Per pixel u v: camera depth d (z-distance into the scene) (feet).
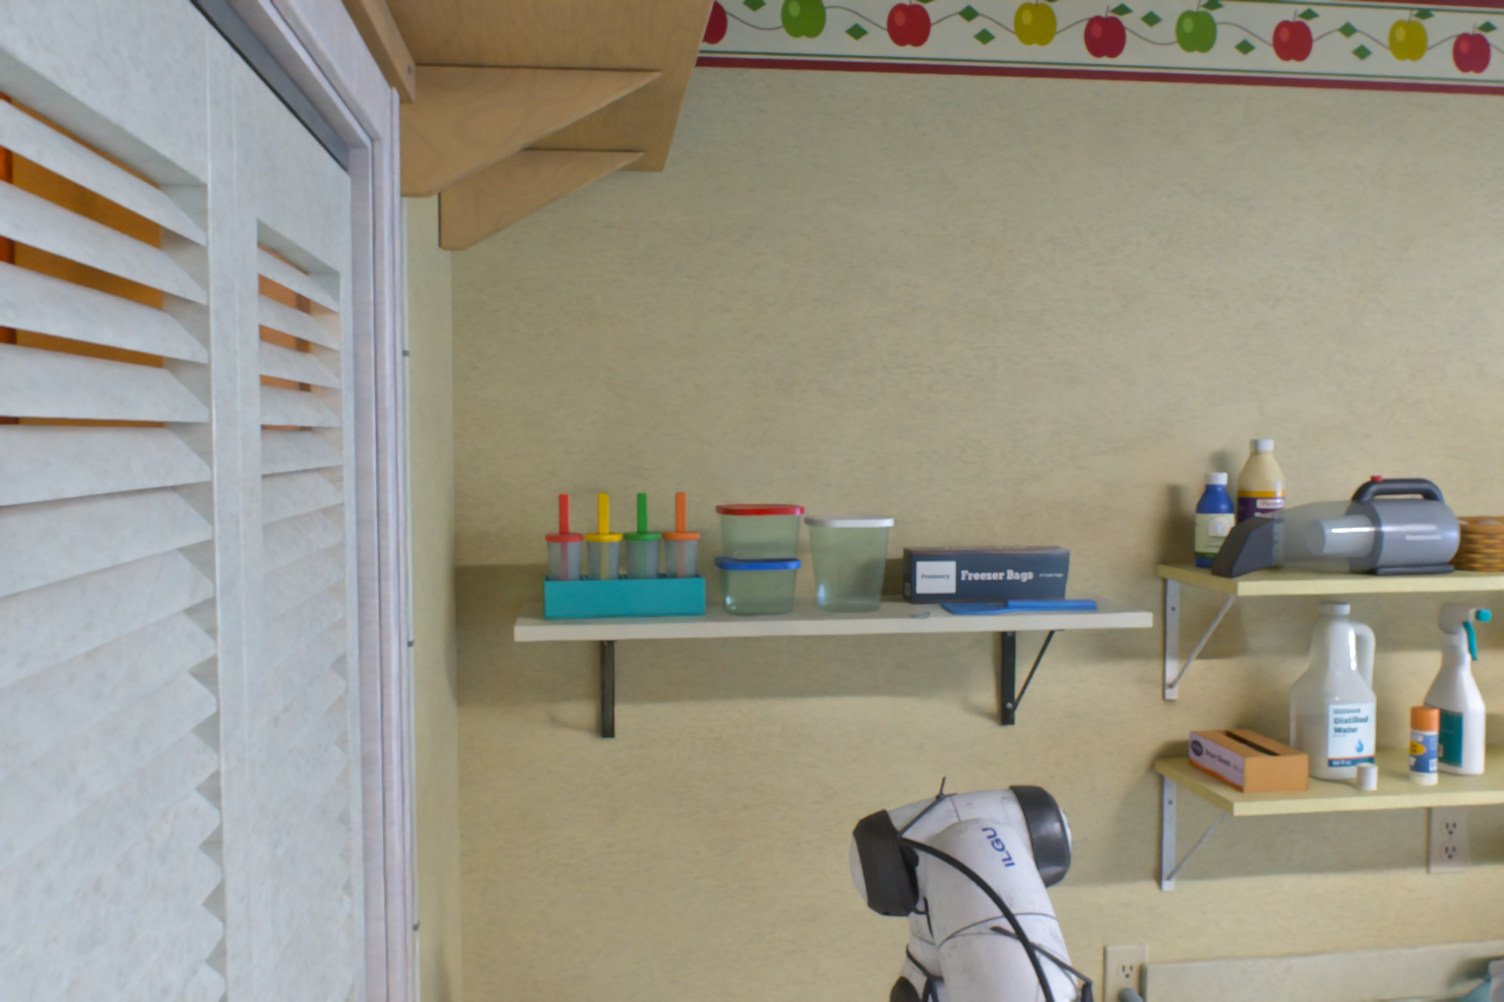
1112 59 6.354
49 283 1.777
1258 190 6.480
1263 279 6.506
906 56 6.230
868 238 6.253
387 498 3.828
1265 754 6.207
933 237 6.292
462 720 6.131
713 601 6.126
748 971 6.358
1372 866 6.737
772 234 6.196
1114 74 6.359
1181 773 6.256
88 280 5.832
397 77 3.938
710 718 6.274
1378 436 6.623
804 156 6.197
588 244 6.094
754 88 6.152
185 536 2.192
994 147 6.306
